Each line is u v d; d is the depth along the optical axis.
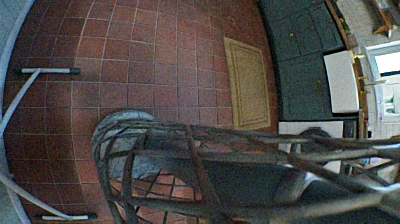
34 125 0.517
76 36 0.662
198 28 1.135
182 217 0.903
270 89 1.584
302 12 1.202
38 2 0.478
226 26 1.318
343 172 0.923
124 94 0.812
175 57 1.005
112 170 0.578
